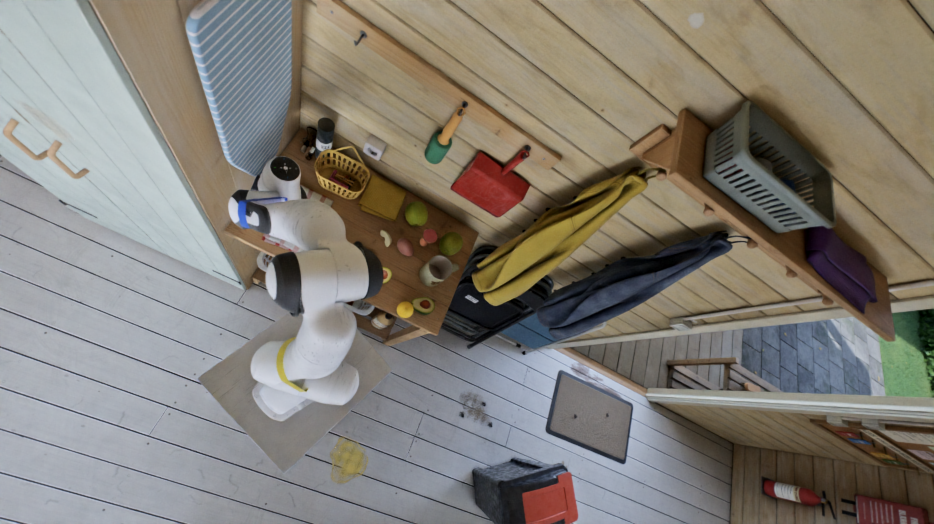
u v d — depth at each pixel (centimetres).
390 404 213.3
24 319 160.3
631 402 286.5
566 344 247.0
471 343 243.9
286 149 137.4
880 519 226.4
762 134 79.4
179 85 67.8
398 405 215.0
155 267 184.1
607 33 76.0
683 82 79.1
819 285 89.0
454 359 236.2
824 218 75.4
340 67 109.2
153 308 179.7
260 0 70.3
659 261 119.7
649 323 181.2
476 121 106.4
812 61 68.0
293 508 182.3
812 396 201.8
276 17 78.6
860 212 90.7
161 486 164.7
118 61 53.6
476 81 97.0
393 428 210.7
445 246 146.0
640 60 78.3
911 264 98.5
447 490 214.1
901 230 91.0
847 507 244.3
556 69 86.5
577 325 151.7
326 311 69.9
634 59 78.5
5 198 167.7
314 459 191.1
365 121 126.1
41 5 46.8
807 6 61.7
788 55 68.5
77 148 90.4
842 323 453.6
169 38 60.0
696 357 329.9
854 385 428.4
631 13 71.5
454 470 218.6
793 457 281.1
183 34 62.4
